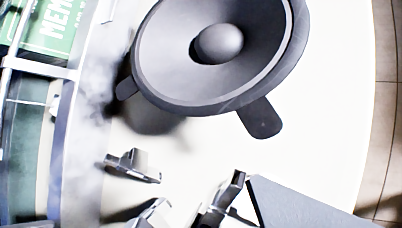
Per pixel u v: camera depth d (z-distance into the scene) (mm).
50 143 363
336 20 158
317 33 166
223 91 150
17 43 197
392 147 558
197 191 203
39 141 387
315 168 155
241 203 164
